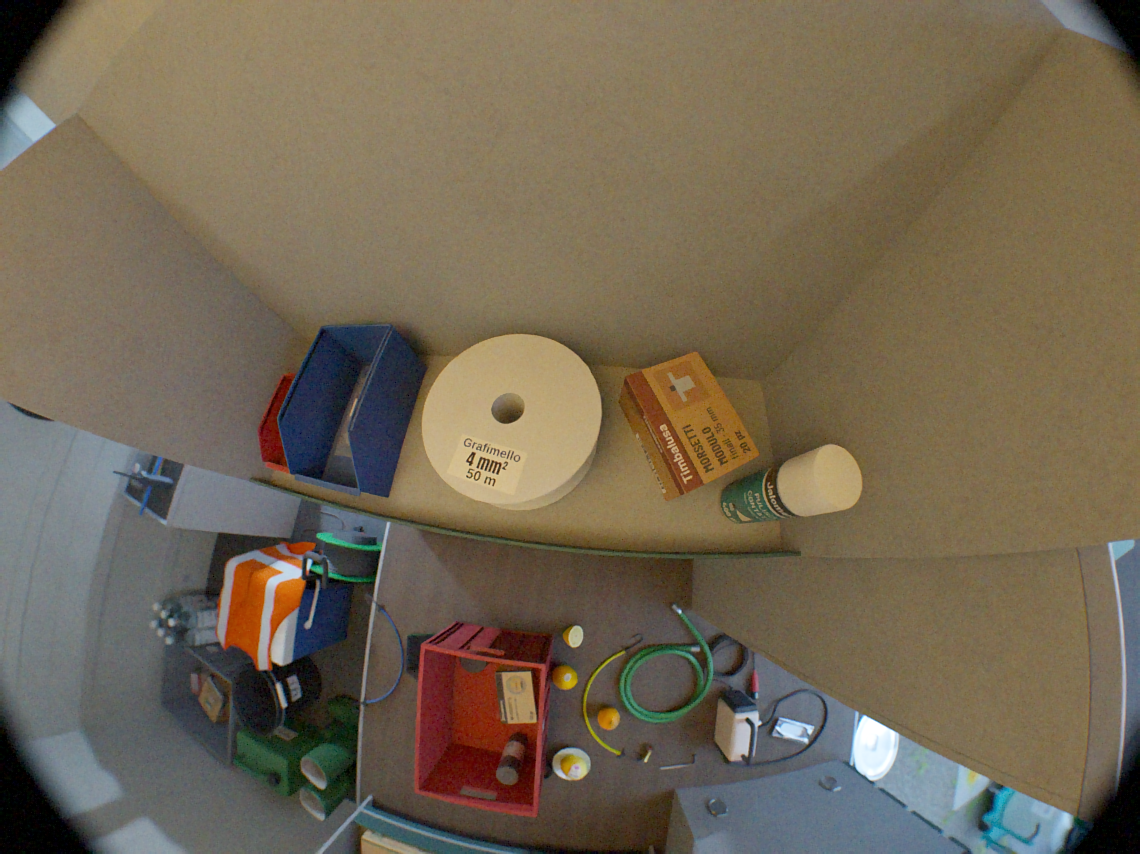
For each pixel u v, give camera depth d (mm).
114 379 154
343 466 411
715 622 598
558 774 537
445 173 208
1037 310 84
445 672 612
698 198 215
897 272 201
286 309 379
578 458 322
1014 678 73
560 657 701
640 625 737
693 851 327
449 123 169
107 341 141
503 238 274
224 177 167
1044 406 83
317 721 717
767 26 93
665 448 343
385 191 219
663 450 345
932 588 168
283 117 137
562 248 283
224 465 312
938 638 146
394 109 153
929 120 100
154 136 101
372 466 358
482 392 356
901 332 203
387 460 392
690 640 713
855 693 208
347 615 914
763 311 326
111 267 130
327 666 827
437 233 268
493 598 768
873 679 195
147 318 185
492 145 187
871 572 245
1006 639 90
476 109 161
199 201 180
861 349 256
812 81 113
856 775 408
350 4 82
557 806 503
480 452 325
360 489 334
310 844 338
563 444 329
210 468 288
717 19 97
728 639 688
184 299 229
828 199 185
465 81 141
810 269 256
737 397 464
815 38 90
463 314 391
